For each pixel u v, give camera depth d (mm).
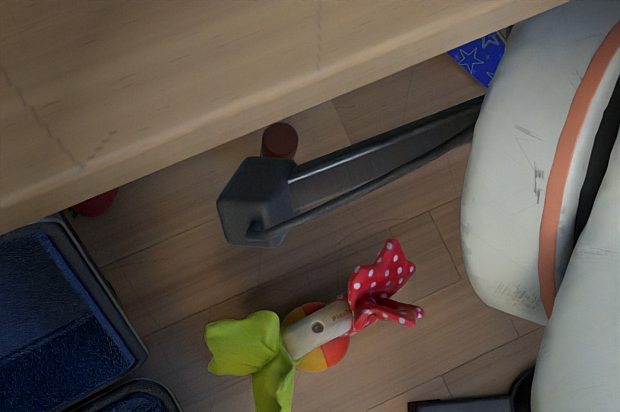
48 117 215
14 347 587
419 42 234
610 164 282
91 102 217
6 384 590
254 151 686
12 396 589
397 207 697
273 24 225
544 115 289
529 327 702
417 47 237
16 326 564
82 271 454
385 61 236
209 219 676
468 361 693
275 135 619
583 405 263
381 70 242
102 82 218
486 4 234
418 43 234
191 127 220
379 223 694
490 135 294
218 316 670
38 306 557
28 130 214
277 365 604
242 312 673
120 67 219
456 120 390
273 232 365
